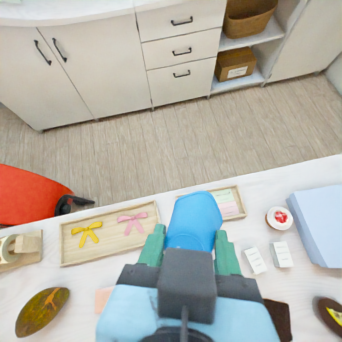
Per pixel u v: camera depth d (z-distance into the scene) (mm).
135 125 1777
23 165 1681
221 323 112
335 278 552
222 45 1446
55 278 586
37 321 486
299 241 588
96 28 1113
